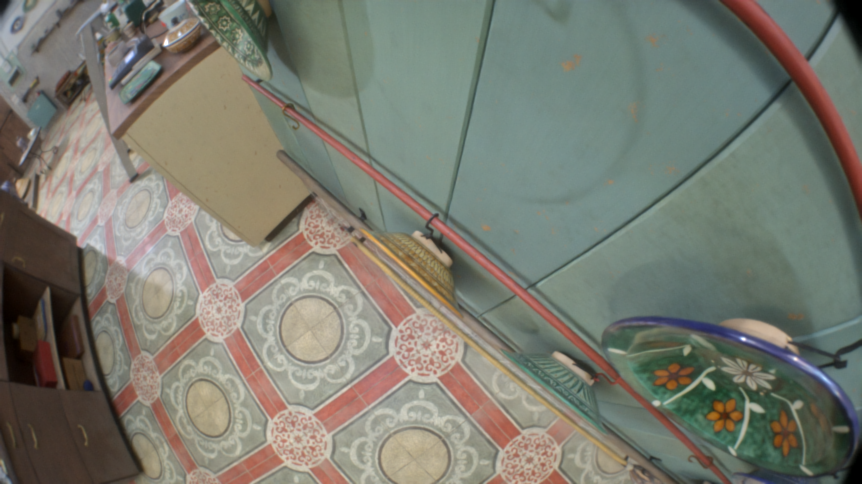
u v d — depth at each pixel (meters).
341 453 0.957
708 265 0.132
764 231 0.084
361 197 0.600
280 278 1.180
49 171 1.463
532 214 0.248
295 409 1.007
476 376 1.075
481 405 1.037
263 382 1.034
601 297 0.256
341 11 0.197
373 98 0.280
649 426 0.385
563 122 0.155
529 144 0.190
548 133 0.170
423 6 0.149
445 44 0.167
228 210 0.890
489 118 0.197
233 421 0.965
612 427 0.567
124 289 1.117
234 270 1.184
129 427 0.863
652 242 0.163
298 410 1.006
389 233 0.445
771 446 0.076
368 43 0.213
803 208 0.054
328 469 0.929
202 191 0.743
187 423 0.933
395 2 0.158
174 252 1.201
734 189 0.090
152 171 1.372
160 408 0.936
